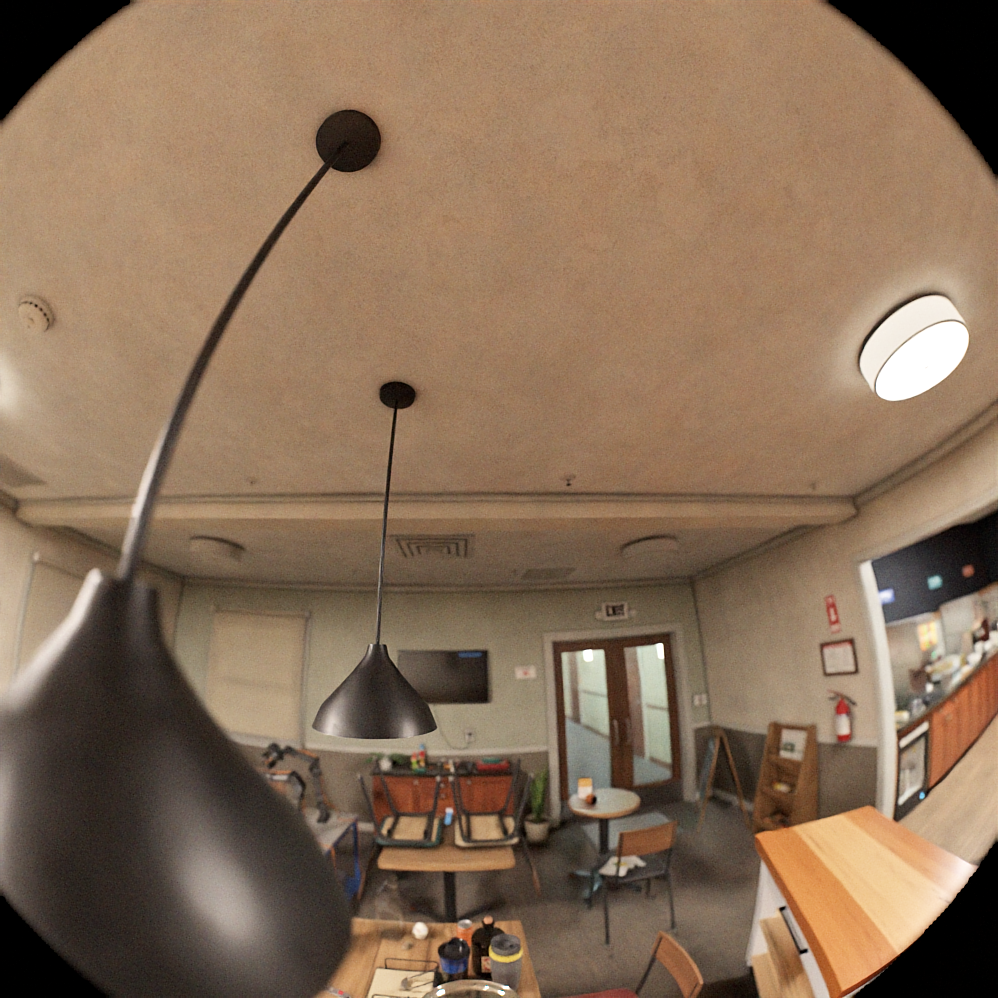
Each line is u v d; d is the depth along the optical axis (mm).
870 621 1823
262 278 730
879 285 622
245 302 784
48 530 2058
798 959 469
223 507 1824
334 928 117
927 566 2767
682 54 304
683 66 325
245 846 116
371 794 3217
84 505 1772
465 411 1269
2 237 331
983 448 982
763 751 2685
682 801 3290
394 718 698
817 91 263
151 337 819
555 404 1238
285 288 767
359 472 1656
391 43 323
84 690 111
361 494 1865
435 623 3983
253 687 3531
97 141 298
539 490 1880
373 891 1993
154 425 1200
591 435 1416
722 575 3687
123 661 137
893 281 591
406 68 369
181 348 882
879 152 306
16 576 1682
